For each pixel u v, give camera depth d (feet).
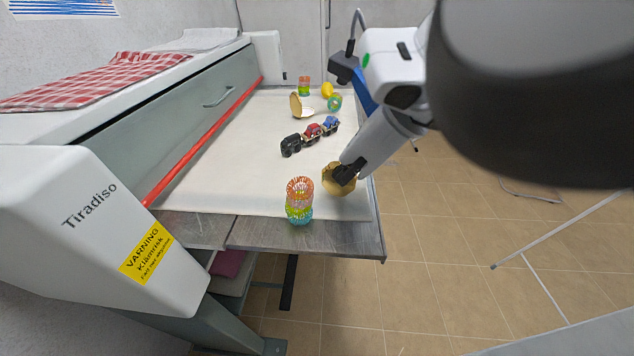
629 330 0.712
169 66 1.404
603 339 0.700
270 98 2.576
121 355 1.899
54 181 0.559
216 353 2.745
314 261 3.765
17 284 1.094
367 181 1.380
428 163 5.749
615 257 3.521
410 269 3.577
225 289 2.231
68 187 0.591
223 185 1.401
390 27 5.437
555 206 4.436
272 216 1.185
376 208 1.206
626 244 3.687
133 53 1.578
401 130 0.651
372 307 3.167
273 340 2.830
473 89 0.170
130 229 0.787
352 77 0.720
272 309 3.205
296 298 3.311
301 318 3.099
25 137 0.725
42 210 0.535
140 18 2.012
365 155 0.754
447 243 3.910
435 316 3.035
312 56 4.330
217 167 1.551
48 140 0.768
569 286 3.224
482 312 3.038
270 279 3.554
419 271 3.543
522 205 4.502
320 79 4.634
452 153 6.059
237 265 2.387
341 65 0.704
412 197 4.827
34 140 0.729
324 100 2.461
